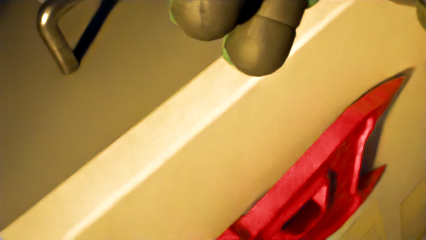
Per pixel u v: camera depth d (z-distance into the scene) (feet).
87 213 0.695
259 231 0.842
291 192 0.872
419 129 1.279
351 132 0.928
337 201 1.069
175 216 0.803
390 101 1.005
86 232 0.693
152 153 0.735
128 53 0.953
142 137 0.757
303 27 0.829
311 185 0.934
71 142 0.848
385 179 1.285
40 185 0.806
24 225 0.704
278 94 0.832
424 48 1.094
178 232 0.827
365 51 0.945
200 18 0.293
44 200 0.723
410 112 1.198
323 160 0.900
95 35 1.005
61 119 0.885
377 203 1.317
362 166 1.163
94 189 0.717
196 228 0.854
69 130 0.865
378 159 1.202
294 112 0.886
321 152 0.908
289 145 0.923
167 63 0.916
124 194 0.709
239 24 0.333
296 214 1.062
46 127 0.880
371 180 1.170
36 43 1.028
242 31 0.331
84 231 0.690
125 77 0.916
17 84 0.964
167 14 1.000
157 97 0.870
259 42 0.327
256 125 0.832
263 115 0.832
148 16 1.008
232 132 0.800
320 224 1.059
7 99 0.944
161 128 0.760
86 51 0.981
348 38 0.889
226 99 0.769
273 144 0.889
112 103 0.883
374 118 0.977
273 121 0.857
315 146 0.918
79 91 0.918
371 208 1.306
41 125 0.886
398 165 1.298
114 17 1.028
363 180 1.168
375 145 1.156
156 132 0.757
